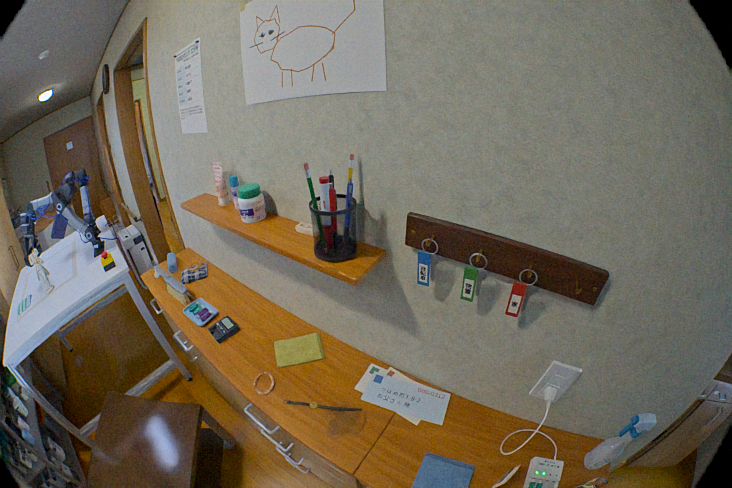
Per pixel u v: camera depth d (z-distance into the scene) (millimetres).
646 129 178
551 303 366
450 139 355
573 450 383
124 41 865
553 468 349
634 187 222
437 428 519
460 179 374
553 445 415
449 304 488
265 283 867
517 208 343
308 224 583
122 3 678
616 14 122
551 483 327
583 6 150
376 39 333
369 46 344
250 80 503
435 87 329
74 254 1078
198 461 878
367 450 485
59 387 965
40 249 787
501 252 372
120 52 952
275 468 1034
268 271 817
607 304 303
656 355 250
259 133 564
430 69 319
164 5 544
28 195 1839
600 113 216
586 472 315
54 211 1900
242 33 450
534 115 273
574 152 261
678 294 204
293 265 719
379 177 451
